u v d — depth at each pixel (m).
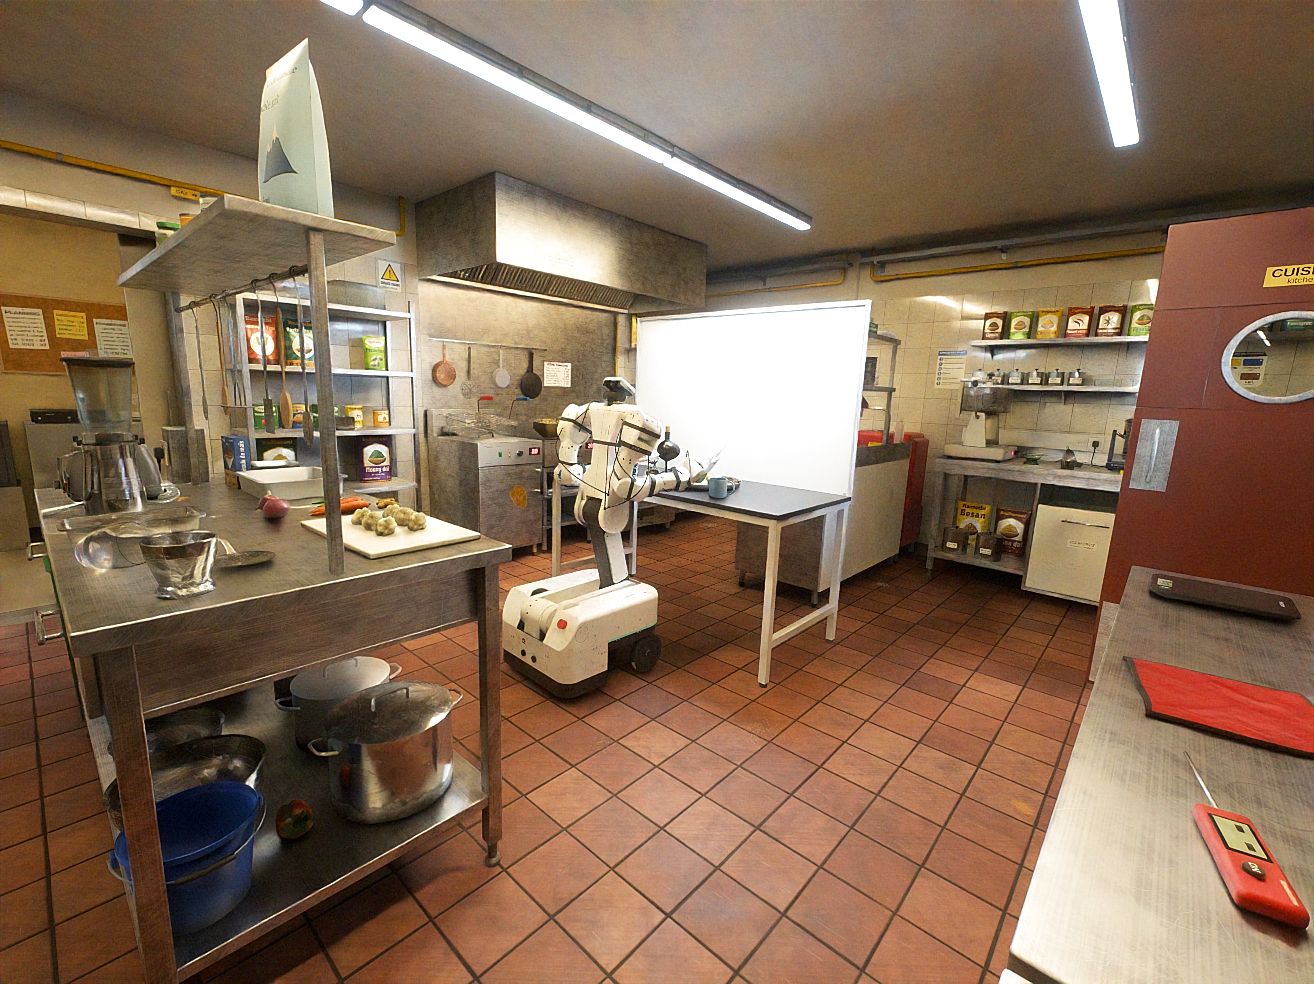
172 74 2.466
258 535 1.443
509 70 2.259
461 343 4.508
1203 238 2.294
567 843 1.658
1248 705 0.776
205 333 3.338
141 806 0.974
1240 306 2.243
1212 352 2.310
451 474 4.212
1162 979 0.404
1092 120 2.566
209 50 2.272
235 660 1.083
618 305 5.501
